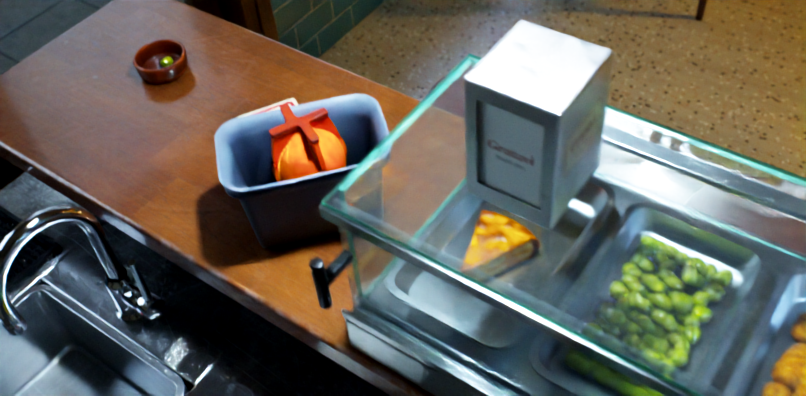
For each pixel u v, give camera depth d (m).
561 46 0.727
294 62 1.378
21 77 1.402
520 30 0.747
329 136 1.043
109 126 1.300
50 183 1.259
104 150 1.263
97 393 1.365
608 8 3.232
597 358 0.694
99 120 1.311
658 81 2.919
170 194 1.189
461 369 0.894
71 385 1.379
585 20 3.190
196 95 1.337
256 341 1.223
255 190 1.002
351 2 3.178
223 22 1.470
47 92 1.369
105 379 1.382
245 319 1.252
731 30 3.085
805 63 2.930
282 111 1.034
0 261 1.032
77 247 1.374
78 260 1.354
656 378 0.667
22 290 1.320
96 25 1.491
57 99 1.355
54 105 1.345
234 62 1.389
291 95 1.320
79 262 1.351
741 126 2.738
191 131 1.278
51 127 1.308
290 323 1.033
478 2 3.320
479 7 3.296
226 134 1.070
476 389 0.865
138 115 1.313
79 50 1.443
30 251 1.371
